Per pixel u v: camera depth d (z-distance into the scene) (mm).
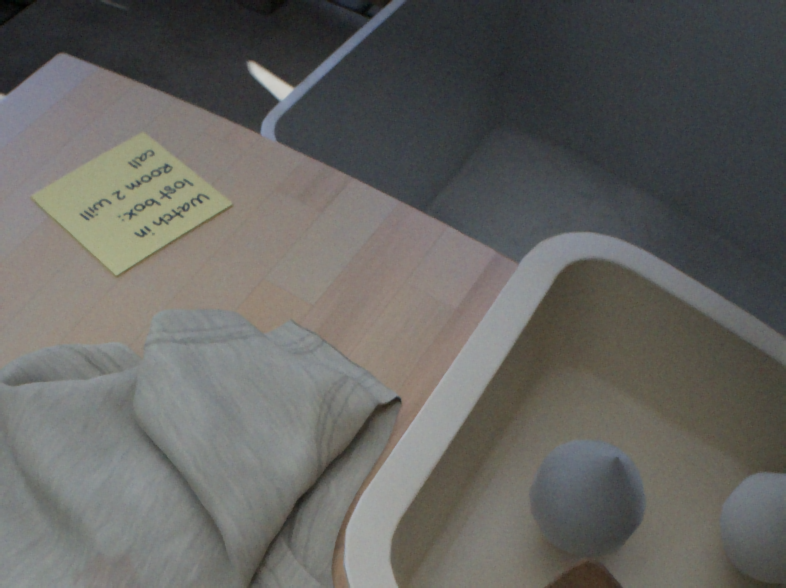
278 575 392
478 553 397
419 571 390
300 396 399
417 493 335
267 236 468
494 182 951
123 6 1918
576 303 398
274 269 459
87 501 374
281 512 384
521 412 421
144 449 403
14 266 460
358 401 406
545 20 855
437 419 345
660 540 400
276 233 469
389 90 681
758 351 365
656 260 379
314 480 398
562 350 420
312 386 401
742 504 357
